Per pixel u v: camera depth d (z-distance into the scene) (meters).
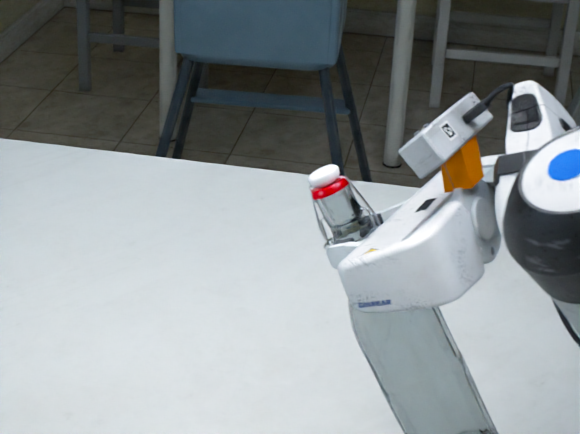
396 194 1.617
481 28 4.284
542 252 0.629
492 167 0.881
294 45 2.593
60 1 4.600
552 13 3.961
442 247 0.769
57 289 1.390
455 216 0.788
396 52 3.237
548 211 0.623
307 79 3.996
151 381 1.231
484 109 0.808
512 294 1.389
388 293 0.781
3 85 3.919
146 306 1.359
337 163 2.666
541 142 0.779
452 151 0.791
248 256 1.463
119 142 3.526
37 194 1.605
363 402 1.202
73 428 1.160
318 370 1.251
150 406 1.193
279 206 1.582
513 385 1.229
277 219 1.549
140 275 1.420
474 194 0.831
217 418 1.177
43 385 1.222
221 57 2.642
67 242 1.489
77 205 1.578
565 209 0.617
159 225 1.531
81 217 1.548
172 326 1.323
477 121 0.829
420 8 4.324
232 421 1.173
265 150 3.488
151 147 3.497
